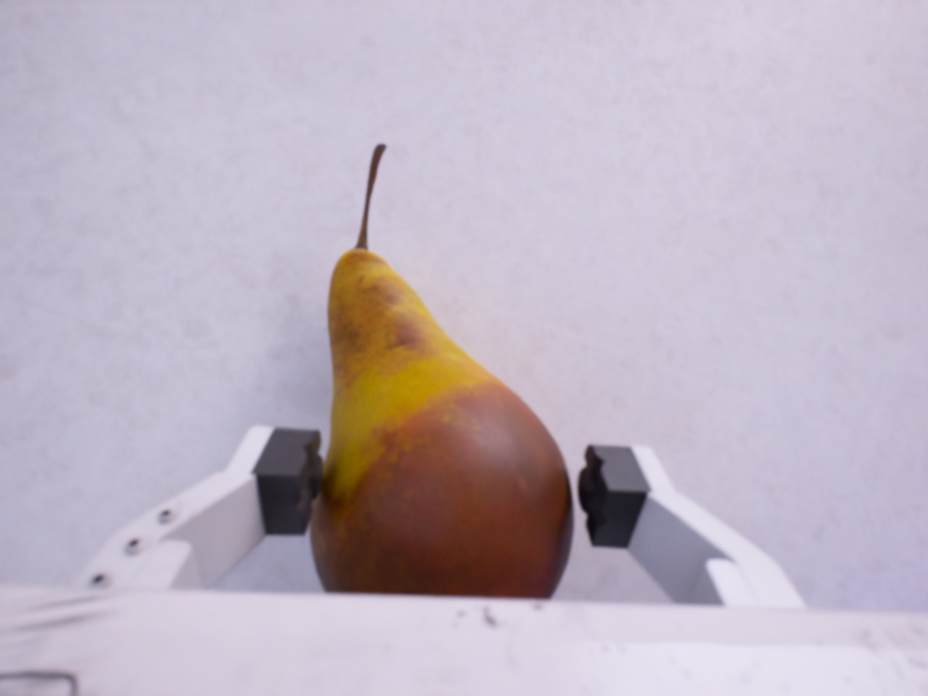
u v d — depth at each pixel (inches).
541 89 7.31
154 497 6.18
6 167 6.59
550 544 4.05
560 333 6.84
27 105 6.72
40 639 2.24
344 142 6.98
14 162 6.60
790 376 7.00
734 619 2.67
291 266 6.69
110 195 6.64
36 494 6.09
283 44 7.10
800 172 7.44
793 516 6.74
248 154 6.85
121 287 6.49
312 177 6.87
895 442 6.99
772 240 7.26
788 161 7.45
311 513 4.29
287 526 4.04
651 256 7.09
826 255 7.29
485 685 2.24
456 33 7.33
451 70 7.24
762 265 7.19
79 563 6.02
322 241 6.77
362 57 7.17
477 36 7.34
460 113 7.16
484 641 2.42
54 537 6.04
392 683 2.22
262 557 6.18
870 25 7.87
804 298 7.17
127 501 6.15
